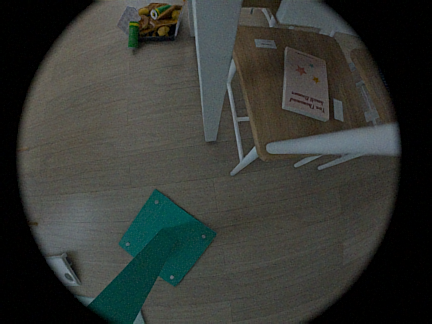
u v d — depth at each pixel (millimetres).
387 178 768
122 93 837
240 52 365
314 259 707
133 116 816
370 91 373
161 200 743
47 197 747
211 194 761
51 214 732
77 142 796
